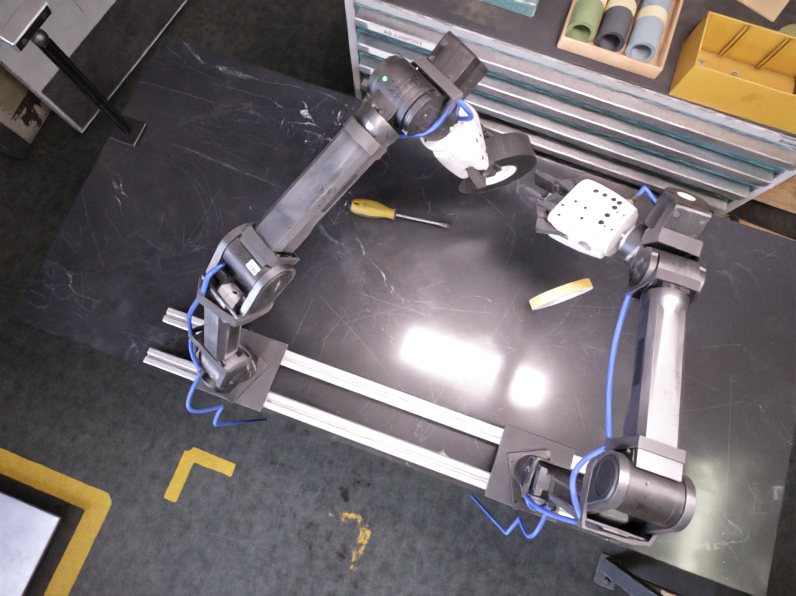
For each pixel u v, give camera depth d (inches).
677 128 38.73
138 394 68.98
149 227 41.97
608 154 44.82
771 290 41.29
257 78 45.16
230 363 31.19
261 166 43.28
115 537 64.98
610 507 20.66
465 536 65.41
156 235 41.82
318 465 67.17
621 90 38.78
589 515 23.88
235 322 25.20
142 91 44.76
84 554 64.51
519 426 38.71
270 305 26.44
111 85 77.51
